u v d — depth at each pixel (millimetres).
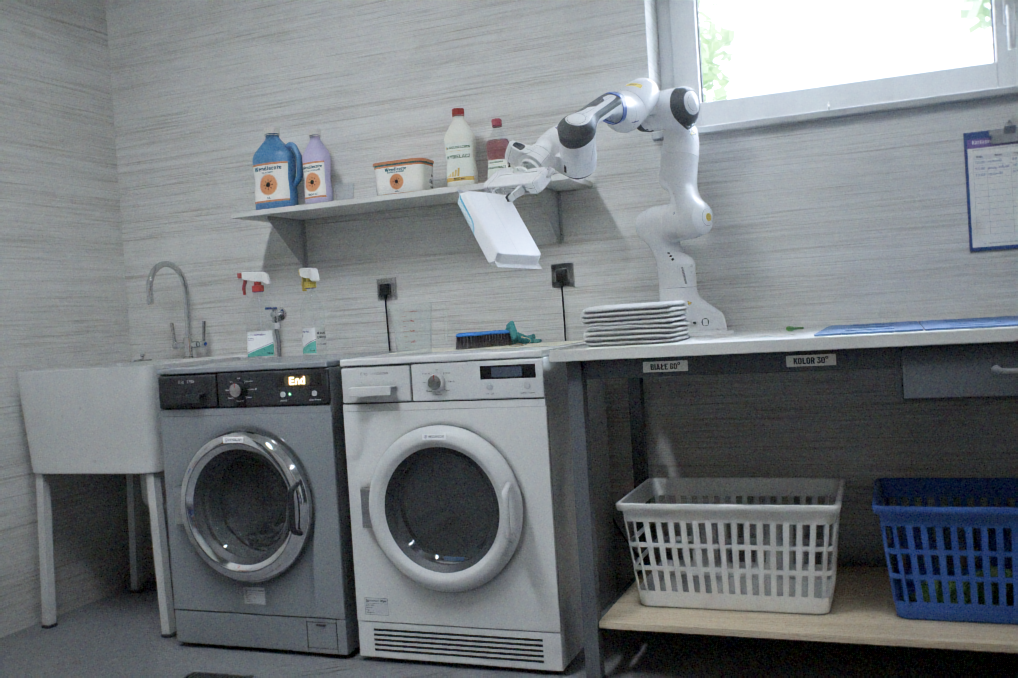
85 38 3679
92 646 3048
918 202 2762
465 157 3111
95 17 3732
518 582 2567
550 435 2542
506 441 2562
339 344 3469
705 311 2815
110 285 3732
